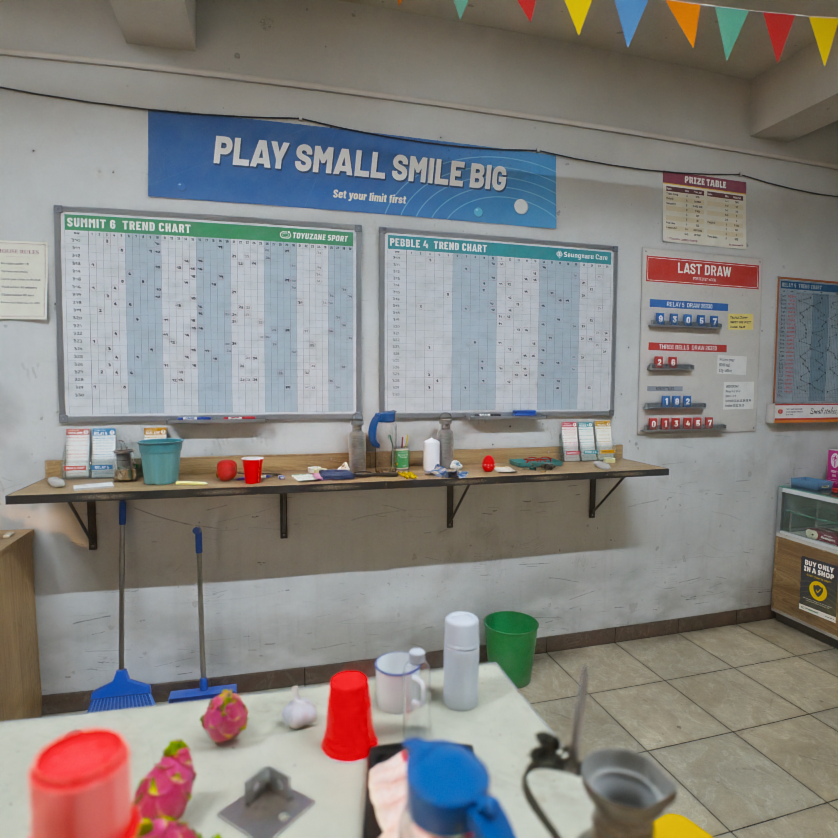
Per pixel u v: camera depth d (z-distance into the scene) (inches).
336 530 97.31
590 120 104.79
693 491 116.60
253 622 94.61
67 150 82.59
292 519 95.20
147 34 81.57
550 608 109.47
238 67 88.09
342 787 33.28
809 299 121.17
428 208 97.52
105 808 15.67
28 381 83.36
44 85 81.13
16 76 80.07
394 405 97.87
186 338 88.29
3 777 33.18
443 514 102.29
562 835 29.63
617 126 106.37
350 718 35.71
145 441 82.77
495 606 106.30
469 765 21.00
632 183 108.01
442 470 90.16
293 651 96.74
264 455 92.60
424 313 98.18
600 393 108.42
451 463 96.44
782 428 121.88
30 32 80.11
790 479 123.49
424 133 96.68
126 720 39.50
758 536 122.13
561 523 108.81
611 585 112.82
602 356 108.00
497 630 103.47
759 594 123.39
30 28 80.07
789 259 119.40
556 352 105.36
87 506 86.39
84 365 84.69
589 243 106.40
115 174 84.56
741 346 116.99
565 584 109.98
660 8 92.14
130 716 40.00
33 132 81.21
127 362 86.26
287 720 38.69
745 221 115.41
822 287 121.97
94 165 83.71
